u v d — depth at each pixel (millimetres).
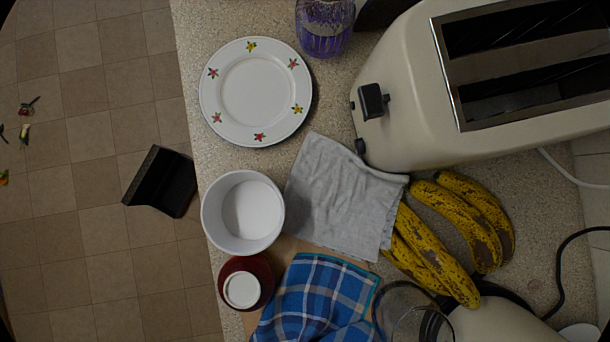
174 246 1303
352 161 381
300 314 387
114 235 1306
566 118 214
